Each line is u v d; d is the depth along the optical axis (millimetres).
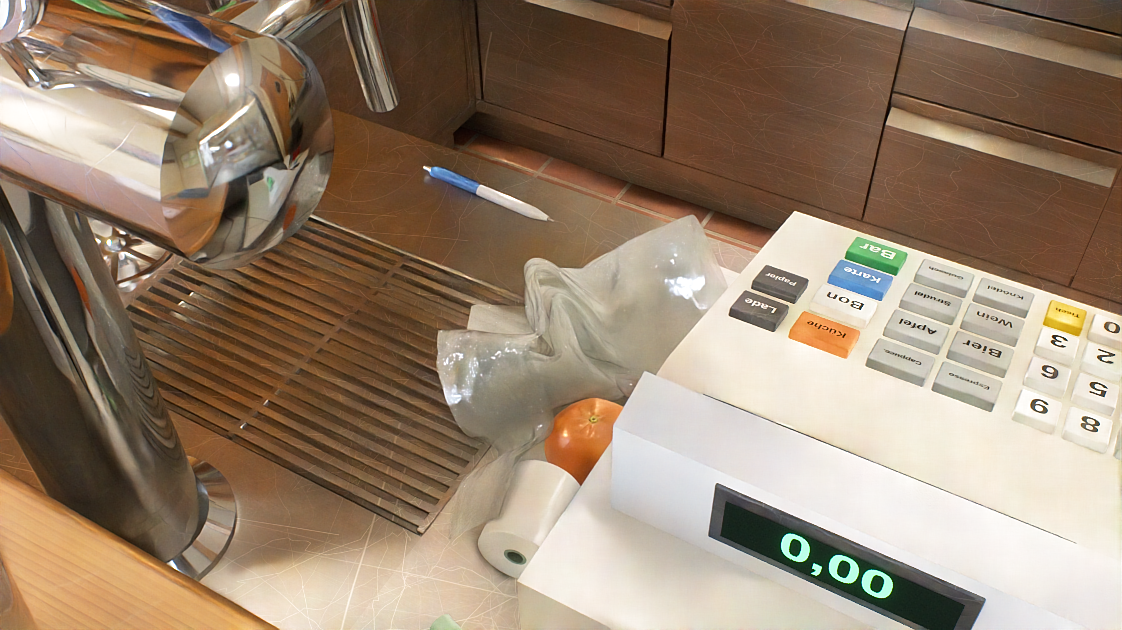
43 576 427
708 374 567
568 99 2252
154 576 426
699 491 464
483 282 873
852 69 1876
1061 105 1729
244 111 349
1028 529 419
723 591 476
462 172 976
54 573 427
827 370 579
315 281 942
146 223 360
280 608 666
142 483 628
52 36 364
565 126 2305
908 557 421
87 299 542
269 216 376
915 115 1894
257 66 356
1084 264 1885
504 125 2497
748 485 444
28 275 508
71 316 536
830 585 456
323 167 395
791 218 723
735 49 1971
